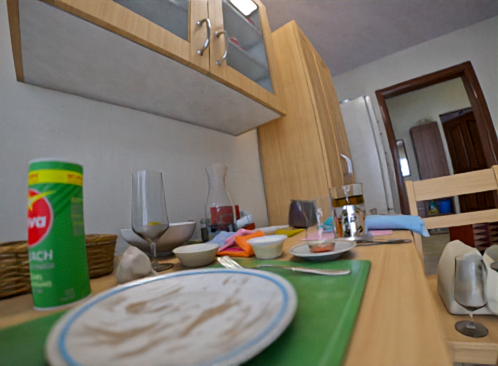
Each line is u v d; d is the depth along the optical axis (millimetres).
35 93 405
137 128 650
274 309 133
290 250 337
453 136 3160
